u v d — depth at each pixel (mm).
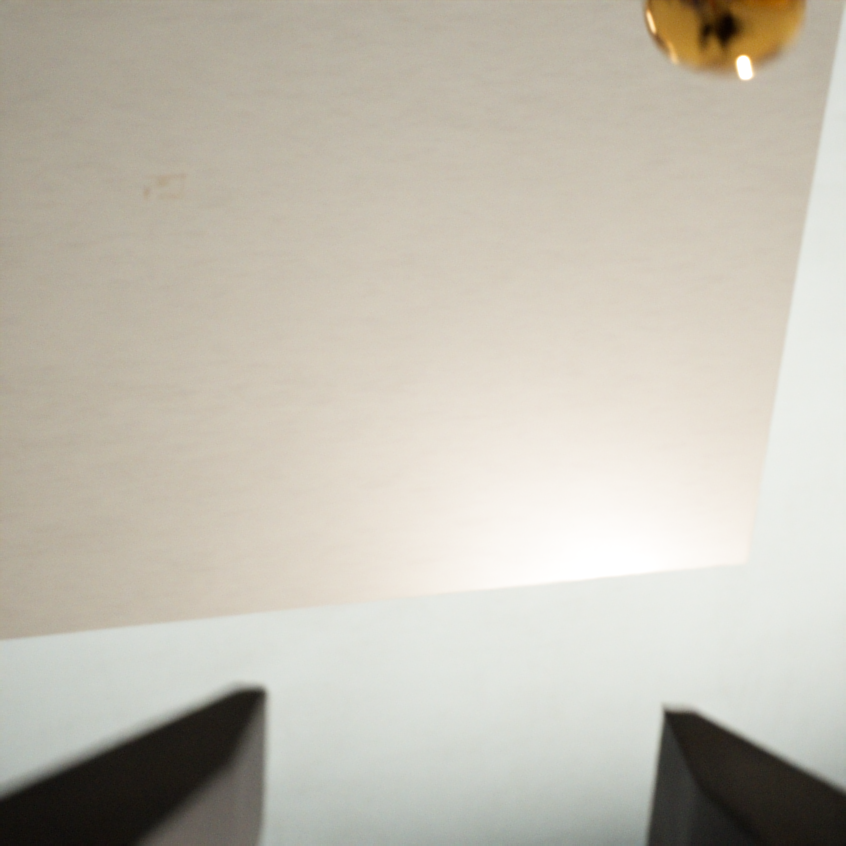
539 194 1652
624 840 2510
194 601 1793
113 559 1748
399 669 2264
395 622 2226
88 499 1709
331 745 2297
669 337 1760
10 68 1490
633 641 2336
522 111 1608
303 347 1678
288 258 1629
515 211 1655
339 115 1572
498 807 2421
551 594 2265
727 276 1740
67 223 1567
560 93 1607
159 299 1622
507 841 2456
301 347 1677
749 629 2375
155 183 1566
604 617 2304
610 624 2313
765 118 1664
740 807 93
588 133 1633
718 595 2333
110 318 1621
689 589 2316
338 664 2236
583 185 1657
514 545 1844
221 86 1536
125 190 1564
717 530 1891
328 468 1750
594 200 1668
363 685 2262
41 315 1605
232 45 1521
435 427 1753
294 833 2355
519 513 1826
